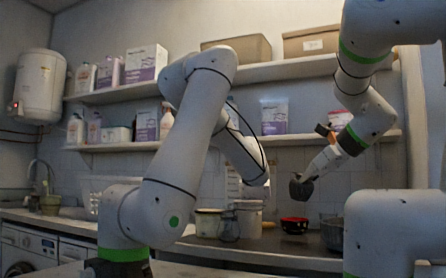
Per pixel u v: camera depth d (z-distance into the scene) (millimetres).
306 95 1615
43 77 2189
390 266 495
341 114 1352
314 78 1605
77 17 2573
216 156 1795
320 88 1586
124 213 652
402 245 497
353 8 527
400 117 1398
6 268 1655
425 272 764
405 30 511
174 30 2054
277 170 1634
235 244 1110
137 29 2211
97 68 2150
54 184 2435
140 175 2031
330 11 1601
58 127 2497
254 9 1806
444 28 500
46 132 2571
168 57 2048
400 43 544
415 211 501
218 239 1202
